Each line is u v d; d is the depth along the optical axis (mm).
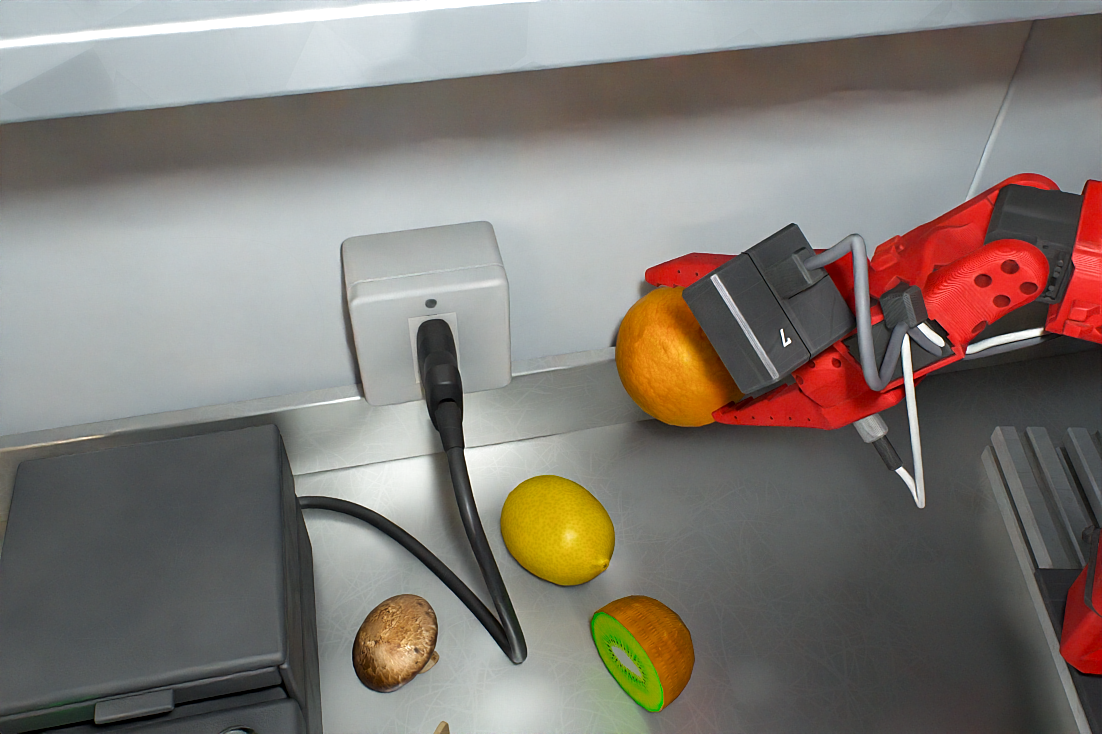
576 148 505
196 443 477
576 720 499
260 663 402
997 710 505
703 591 550
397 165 490
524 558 528
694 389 462
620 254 562
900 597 549
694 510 588
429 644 494
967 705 506
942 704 506
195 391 569
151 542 438
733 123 514
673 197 541
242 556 434
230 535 441
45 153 447
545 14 178
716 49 190
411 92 464
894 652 526
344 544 569
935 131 546
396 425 588
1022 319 641
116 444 552
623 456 615
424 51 178
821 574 558
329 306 545
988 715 503
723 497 594
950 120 543
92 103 172
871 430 409
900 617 540
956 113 541
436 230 498
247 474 465
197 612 415
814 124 526
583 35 182
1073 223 335
